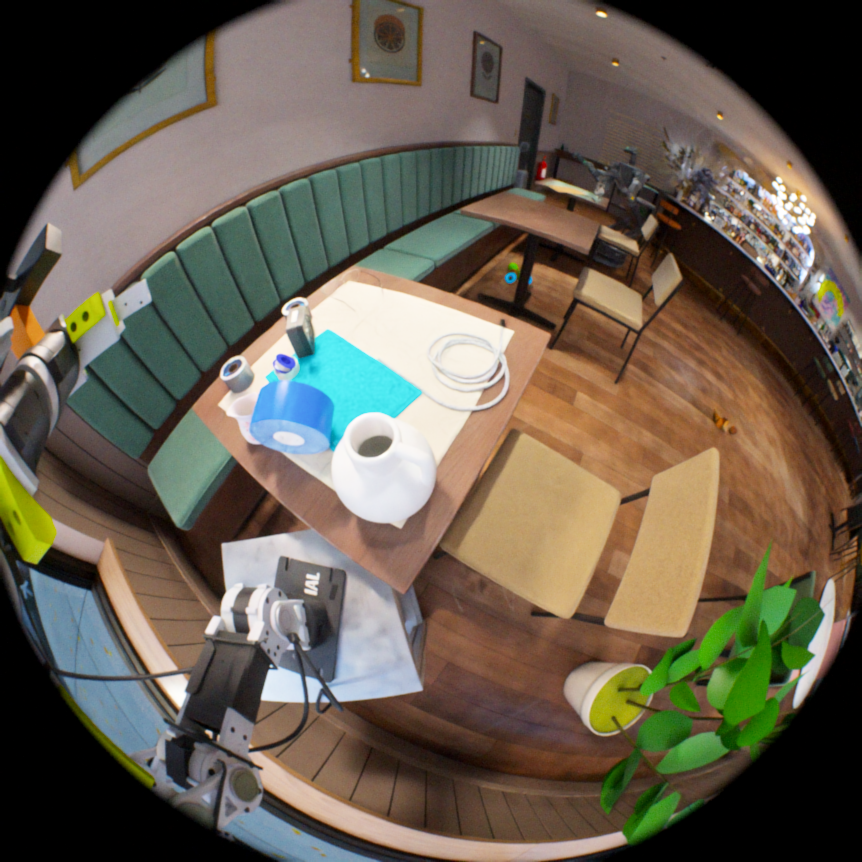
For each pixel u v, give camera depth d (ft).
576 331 5.870
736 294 7.241
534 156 9.525
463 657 2.885
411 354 1.975
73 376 0.254
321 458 1.570
